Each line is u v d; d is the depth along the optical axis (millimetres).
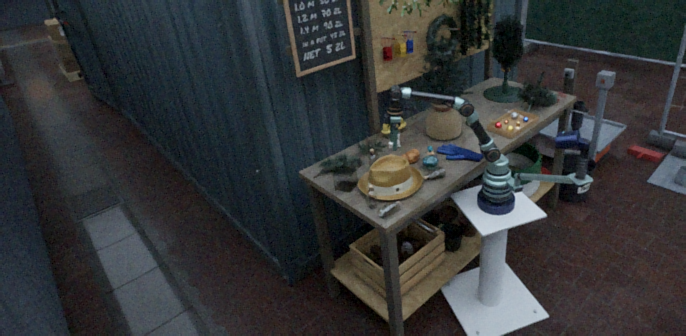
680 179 3003
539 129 2382
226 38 1760
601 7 5100
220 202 3039
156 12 2430
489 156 1779
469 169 1891
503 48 2454
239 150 2232
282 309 2294
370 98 2183
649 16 4749
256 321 2237
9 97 6035
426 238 2269
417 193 1754
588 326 2068
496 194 1848
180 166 3615
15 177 3075
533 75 5297
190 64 2367
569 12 5382
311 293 2384
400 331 1912
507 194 1863
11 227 2131
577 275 2362
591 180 1355
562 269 2410
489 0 2532
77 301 2445
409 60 2312
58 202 3422
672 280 2281
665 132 3483
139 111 4212
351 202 1730
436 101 1657
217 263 2653
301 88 2105
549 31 5695
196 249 2784
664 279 2291
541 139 3422
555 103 2469
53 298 2275
